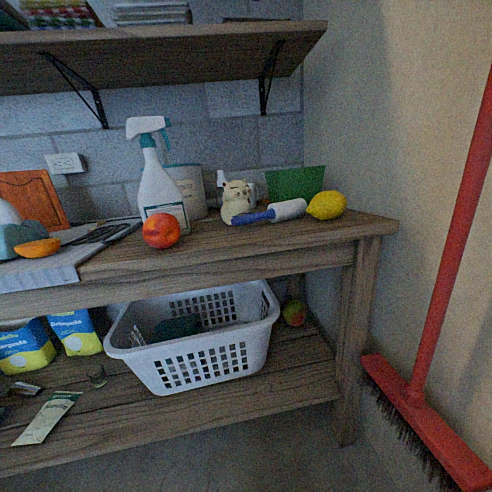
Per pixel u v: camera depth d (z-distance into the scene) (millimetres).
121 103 801
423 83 410
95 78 692
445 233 412
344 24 593
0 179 642
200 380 745
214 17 757
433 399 495
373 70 520
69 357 968
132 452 833
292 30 563
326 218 516
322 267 517
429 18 383
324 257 508
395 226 465
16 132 784
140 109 816
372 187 582
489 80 260
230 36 557
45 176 688
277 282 1175
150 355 637
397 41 449
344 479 699
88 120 804
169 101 821
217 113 858
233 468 755
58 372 893
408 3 415
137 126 437
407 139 460
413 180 461
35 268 385
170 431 638
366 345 608
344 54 611
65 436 656
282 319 1059
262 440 824
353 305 551
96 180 875
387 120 503
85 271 398
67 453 613
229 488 708
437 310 369
